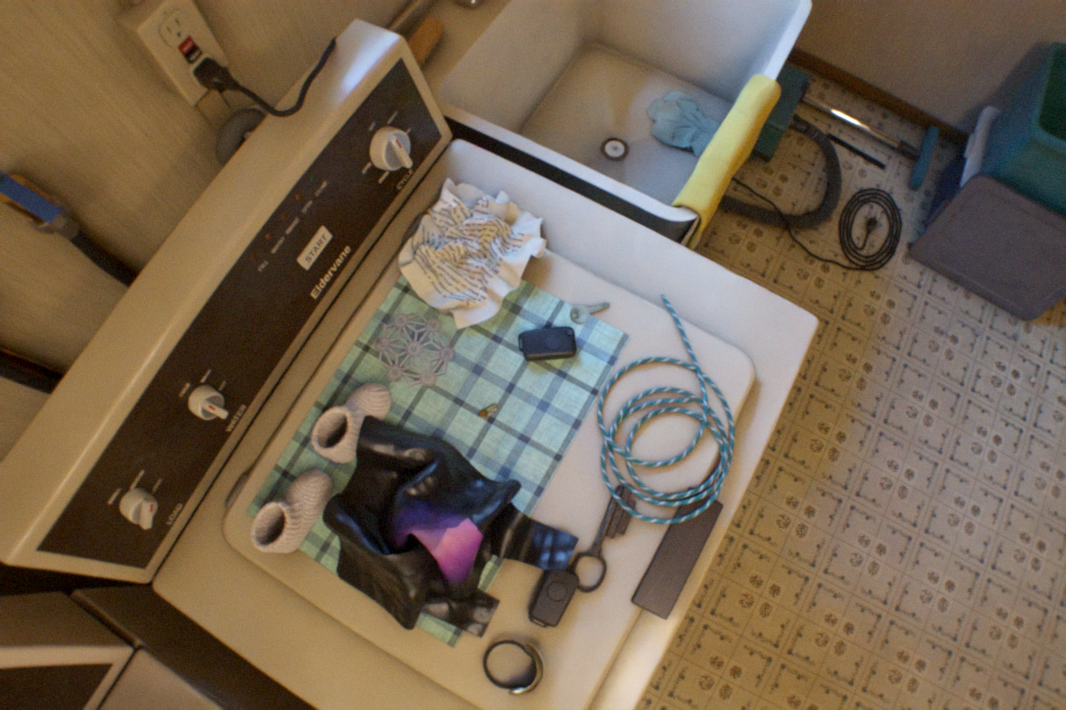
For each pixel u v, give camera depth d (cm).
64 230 54.7
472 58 99.5
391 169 72.9
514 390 70.5
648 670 63.3
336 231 71.7
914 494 159.6
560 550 63.7
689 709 142.8
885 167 192.4
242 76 73.3
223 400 63.6
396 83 70.4
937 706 142.3
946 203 164.1
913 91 189.0
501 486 64.1
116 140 61.3
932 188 190.4
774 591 151.8
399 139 71.9
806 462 162.3
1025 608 149.8
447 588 61.4
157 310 57.6
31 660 52.0
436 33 94.3
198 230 60.3
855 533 156.4
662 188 126.4
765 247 182.0
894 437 164.6
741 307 76.3
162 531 64.2
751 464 70.3
